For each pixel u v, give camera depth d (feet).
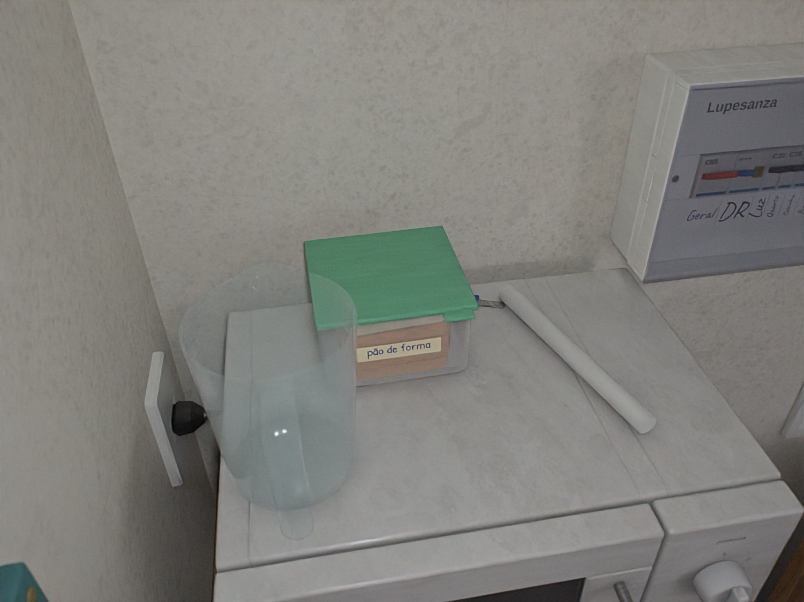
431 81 2.101
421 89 2.111
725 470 1.791
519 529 1.665
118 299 1.941
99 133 1.944
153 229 2.235
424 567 1.588
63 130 1.645
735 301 2.910
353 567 1.590
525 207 2.438
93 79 1.926
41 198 1.458
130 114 2.002
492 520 1.681
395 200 2.328
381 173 2.258
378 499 1.730
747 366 3.181
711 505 1.714
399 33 1.998
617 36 2.119
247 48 1.949
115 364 1.842
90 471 1.560
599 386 1.977
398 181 2.287
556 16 2.049
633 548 1.666
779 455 3.673
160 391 2.161
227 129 2.079
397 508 1.709
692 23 2.137
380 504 1.719
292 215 2.294
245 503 1.724
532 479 1.775
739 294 2.889
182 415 2.272
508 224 2.469
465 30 2.026
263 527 1.669
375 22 1.968
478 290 2.421
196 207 2.215
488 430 1.908
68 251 1.584
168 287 2.377
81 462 1.511
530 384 2.049
